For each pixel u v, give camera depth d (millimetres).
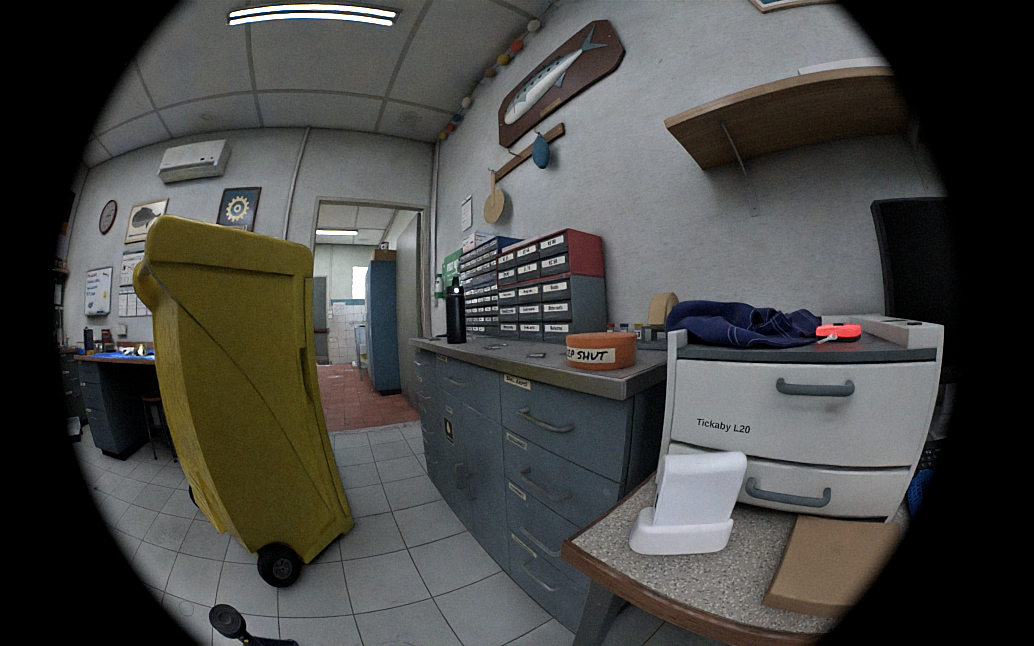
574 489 432
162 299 455
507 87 1331
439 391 1027
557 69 914
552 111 1020
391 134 2217
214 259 468
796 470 135
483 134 1585
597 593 206
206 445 386
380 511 1055
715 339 263
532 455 539
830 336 155
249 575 346
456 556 808
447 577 684
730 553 129
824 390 116
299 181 1764
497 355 639
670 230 673
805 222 347
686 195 615
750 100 258
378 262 3270
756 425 187
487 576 702
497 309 1155
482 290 1263
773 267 436
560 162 1025
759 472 172
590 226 925
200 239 409
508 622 477
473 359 701
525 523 540
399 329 3199
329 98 1484
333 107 1609
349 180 2031
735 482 152
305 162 1776
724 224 535
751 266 486
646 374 373
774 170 388
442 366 980
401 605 508
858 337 130
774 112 255
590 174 902
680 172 618
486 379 698
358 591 521
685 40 454
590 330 813
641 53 607
